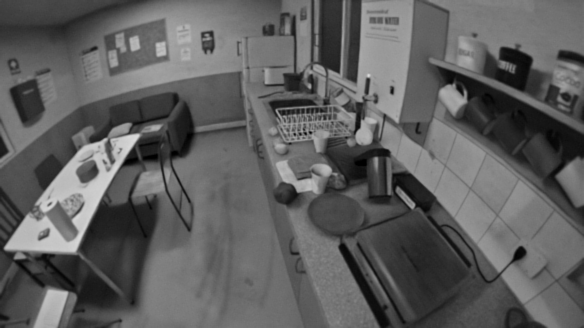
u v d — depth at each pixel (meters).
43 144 1.699
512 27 0.314
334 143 1.189
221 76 3.111
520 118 0.369
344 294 0.512
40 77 1.524
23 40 1.099
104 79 2.525
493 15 0.357
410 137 0.928
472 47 0.402
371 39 0.769
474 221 0.592
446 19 0.531
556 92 0.208
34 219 0.798
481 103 0.463
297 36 2.276
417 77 0.647
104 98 2.684
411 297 0.378
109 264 1.379
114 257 1.450
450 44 0.572
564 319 0.190
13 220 1.088
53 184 1.124
